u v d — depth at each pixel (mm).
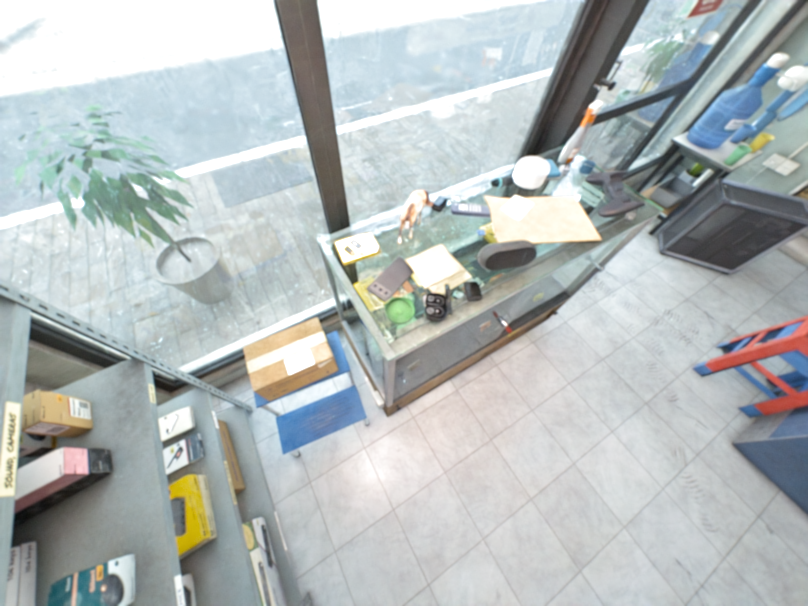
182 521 862
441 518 1333
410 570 1237
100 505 678
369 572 1231
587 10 1036
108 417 780
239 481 1255
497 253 841
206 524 889
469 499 1374
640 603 1196
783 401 1445
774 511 1371
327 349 1096
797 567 1265
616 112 1450
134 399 805
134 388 821
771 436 1385
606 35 1069
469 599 1193
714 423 1576
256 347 1095
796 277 2126
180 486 909
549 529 1319
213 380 1558
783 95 1820
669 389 1670
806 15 1859
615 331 1862
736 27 1421
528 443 1506
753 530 1331
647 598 1204
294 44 687
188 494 898
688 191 2234
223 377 1574
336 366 1175
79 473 632
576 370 1720
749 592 1220
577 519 1341
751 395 1660
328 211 1118
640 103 1502
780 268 2169
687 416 1593
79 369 1053
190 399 1142
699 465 1467
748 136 2005
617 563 1261
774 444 1358
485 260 851
